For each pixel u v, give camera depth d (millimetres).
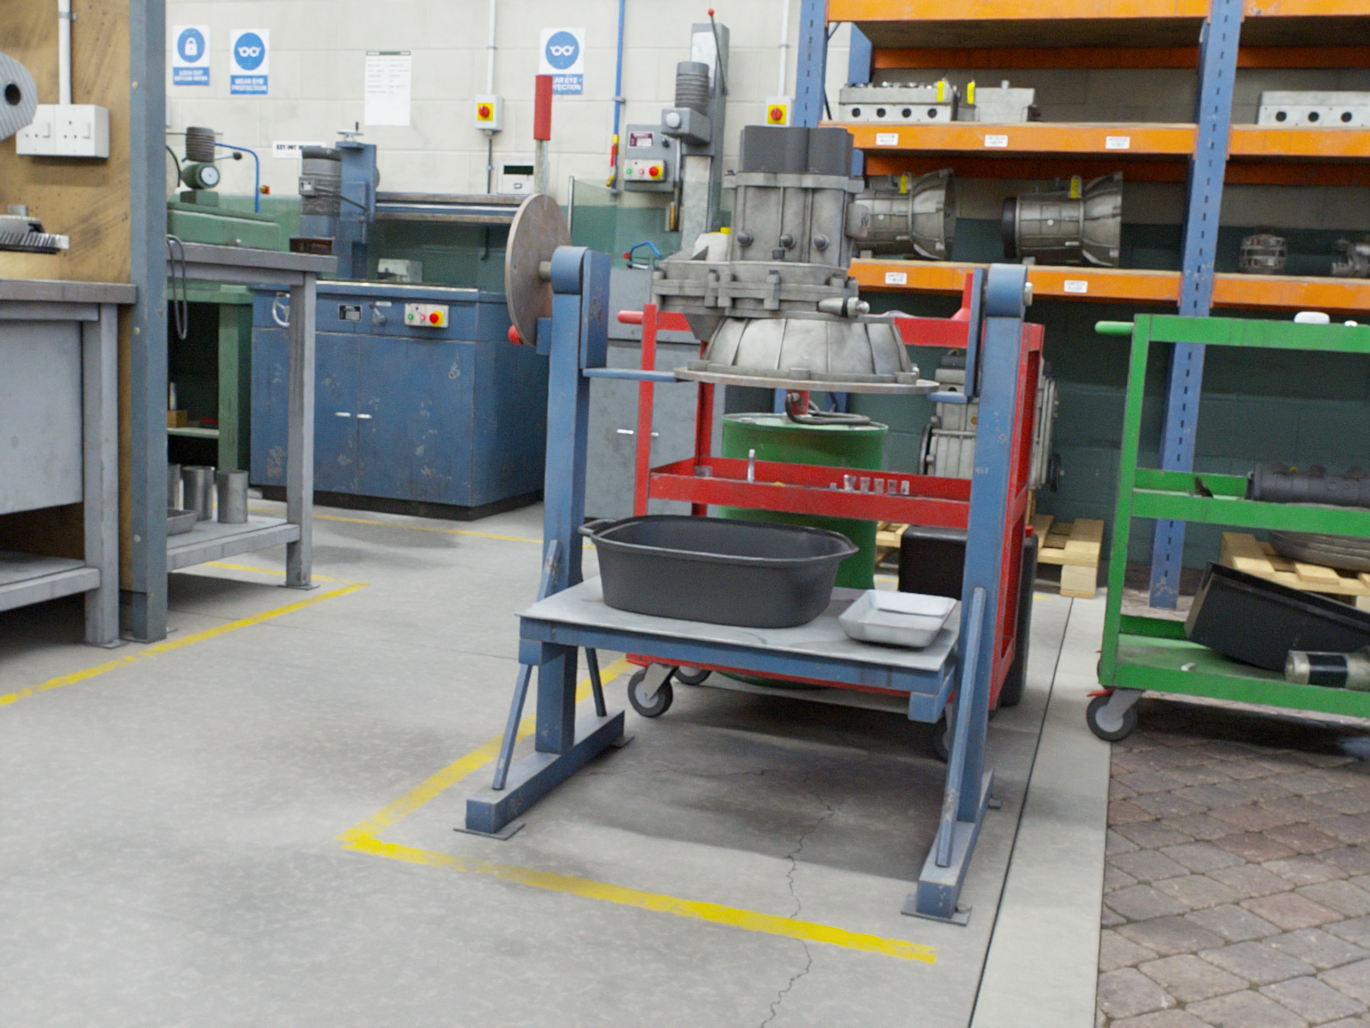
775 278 1966
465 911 1824
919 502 2455
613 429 4794
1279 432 4730
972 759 2083
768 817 2226
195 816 2098
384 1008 1565
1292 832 2291
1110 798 2409
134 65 2900
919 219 4431
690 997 1628
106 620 3030
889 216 4484
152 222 2955
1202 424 4805
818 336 1972
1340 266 4033
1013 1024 1607
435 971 1657
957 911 1888
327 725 2573
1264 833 2283
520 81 5446
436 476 4990
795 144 2008
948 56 4870
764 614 2035
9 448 2786
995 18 4064
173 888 1845
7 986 1567
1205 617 2867
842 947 1780
